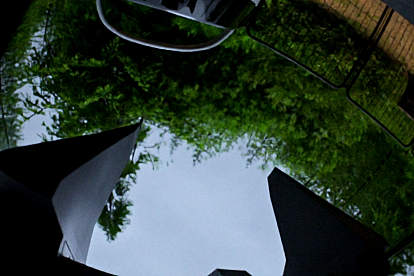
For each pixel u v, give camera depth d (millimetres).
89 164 52
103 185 72
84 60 3146
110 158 71
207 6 146
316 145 4989
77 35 3131
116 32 185
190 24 3656
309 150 5834
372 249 65
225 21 170
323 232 86
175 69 4887
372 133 10883
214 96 5630
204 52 5479
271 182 133
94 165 56
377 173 10243
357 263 64
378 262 66
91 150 57
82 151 53
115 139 74
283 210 115
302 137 5287
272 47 1114
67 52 2929
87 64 3240
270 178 135
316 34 3331
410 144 1073
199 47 244
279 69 4532
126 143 87
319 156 5540
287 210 112
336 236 79
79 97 3714
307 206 100
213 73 5398
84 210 56
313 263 85
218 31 3851
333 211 89
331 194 25686
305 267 88
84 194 54
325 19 3336
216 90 5133
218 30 3800
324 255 81
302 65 1118
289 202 112
